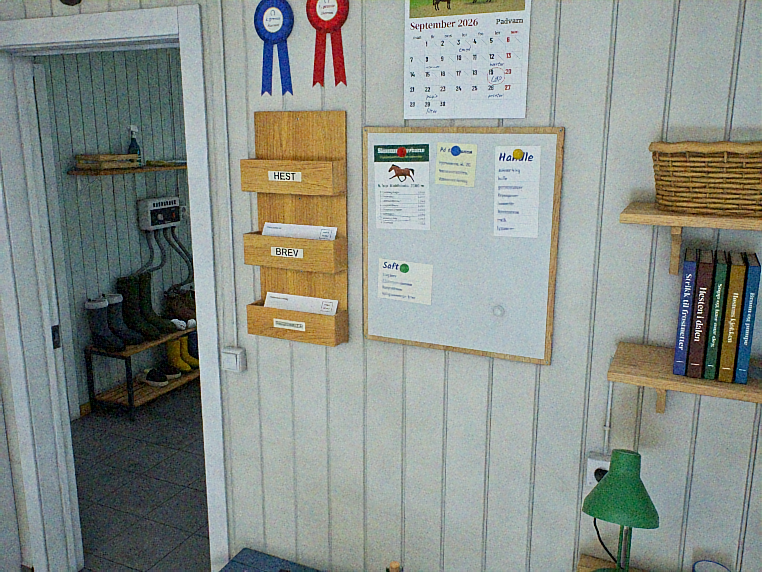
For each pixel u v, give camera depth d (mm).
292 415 2005
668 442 1556
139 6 1943
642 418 1570
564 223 1557
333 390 1922
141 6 1944
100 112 4185
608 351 1572
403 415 1845
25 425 2525
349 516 1986
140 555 2886
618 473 1255
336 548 2030
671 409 1538
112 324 4268
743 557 1537
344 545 2015
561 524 1708
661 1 1387
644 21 1407
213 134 1924
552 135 1516
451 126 1628
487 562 1820
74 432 4041
